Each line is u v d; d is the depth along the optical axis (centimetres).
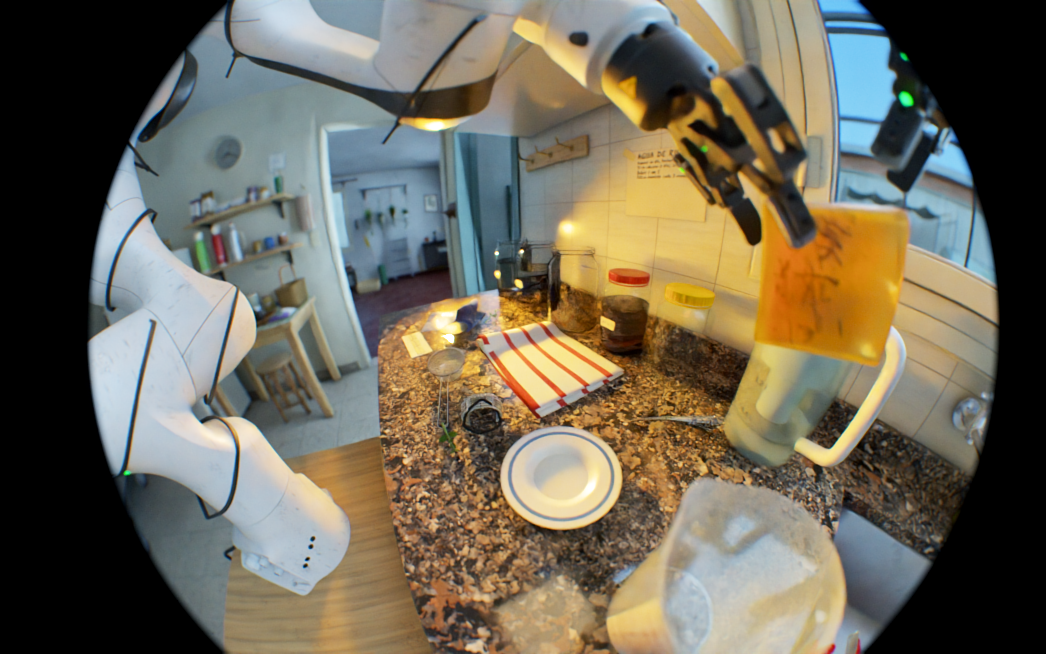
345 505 29.0
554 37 11.0
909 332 13.6
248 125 75.3
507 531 20.8
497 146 191.4
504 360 49.4
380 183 416.1
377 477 35.1
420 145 307.8
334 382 175.0
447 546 18.8
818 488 18.2
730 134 10.1
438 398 39.8
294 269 138.3
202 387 11.0
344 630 12.5
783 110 6.4
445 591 14.7
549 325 61.7
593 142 55.7
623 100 12.7
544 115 56.5
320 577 17.4
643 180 48.0
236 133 71.7
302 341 157.5
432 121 14.7
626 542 19.2
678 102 11.1
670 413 35.4
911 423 12.9
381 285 477.5
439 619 12.2
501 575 16.6
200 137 51.9
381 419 34.3
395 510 21.5
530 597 14.8
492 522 21.6
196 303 10.8
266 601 10.6
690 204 41.1
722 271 39.9
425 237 514.7
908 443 12.4
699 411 35.1
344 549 22.2
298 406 143.0
